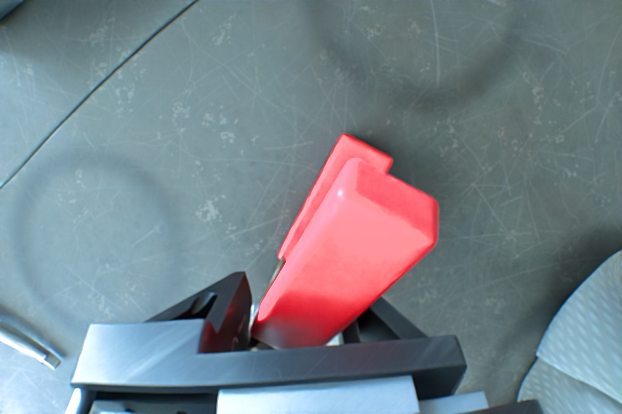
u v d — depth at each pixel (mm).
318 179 160
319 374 72
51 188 180
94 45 166
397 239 70
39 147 177
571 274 180
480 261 180
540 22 157
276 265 184
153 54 166
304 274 86
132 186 178
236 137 172
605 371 143
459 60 162
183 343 79
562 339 158
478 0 156
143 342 79
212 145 173
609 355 144
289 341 109
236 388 73
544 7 155
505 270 180
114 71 169
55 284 191
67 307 193
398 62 163
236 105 169
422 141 170
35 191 181
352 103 168
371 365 73
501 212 175
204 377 73
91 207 181
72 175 178
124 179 178
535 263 179
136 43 165
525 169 170
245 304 125
